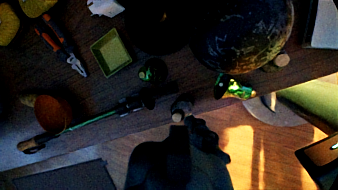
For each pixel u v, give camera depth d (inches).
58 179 71.11
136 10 8.13
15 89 20.40
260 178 41.84
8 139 23.75
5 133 23.65
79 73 15.79
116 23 13.77
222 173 4.47
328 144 10.29
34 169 76.00
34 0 13.89
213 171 4.40
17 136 22.72
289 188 40.00
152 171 4.07
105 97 15.98
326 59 9.75
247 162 41.99
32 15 15.00
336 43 8.59
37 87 18.93
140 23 13.01
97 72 15.60
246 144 41.01
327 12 8.39
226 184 4.37
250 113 39.00
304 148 11.43
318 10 8.52
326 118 17.14
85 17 14.63
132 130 15.83
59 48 15.62
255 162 41.31
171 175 3.48
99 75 15.61
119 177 58.61
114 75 15.05
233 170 43.76
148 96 12.94
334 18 8.32
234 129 41.14
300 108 22.54
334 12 8.24
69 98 17.64
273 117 35.89
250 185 43.16
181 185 3.61
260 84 11.27
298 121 34.47
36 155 22.24
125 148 54.47
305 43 9.53
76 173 65.96
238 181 44.02
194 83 12.78
